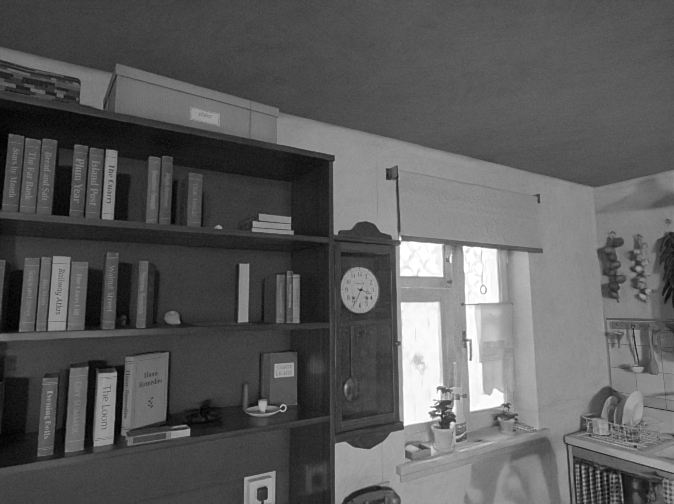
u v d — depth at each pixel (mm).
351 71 1433
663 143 2108
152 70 1417
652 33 1239
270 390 1500
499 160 2346
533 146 2138
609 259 2773
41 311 1060
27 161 1082
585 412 2639
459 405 2193
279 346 1636
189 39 1252
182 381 1445
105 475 1303
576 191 2857
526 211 2462
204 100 1304
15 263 1247
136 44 1274
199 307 1500
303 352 1562
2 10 1121
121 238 1320
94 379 1316
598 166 2462
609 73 1456
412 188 2033
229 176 1609
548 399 2469
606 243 2869
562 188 2776
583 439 2409
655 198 2638
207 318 1510
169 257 1468
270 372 1507
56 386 1056
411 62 1382
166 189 1244
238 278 1379
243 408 1452
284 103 1659
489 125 1880
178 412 1428
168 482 1390
